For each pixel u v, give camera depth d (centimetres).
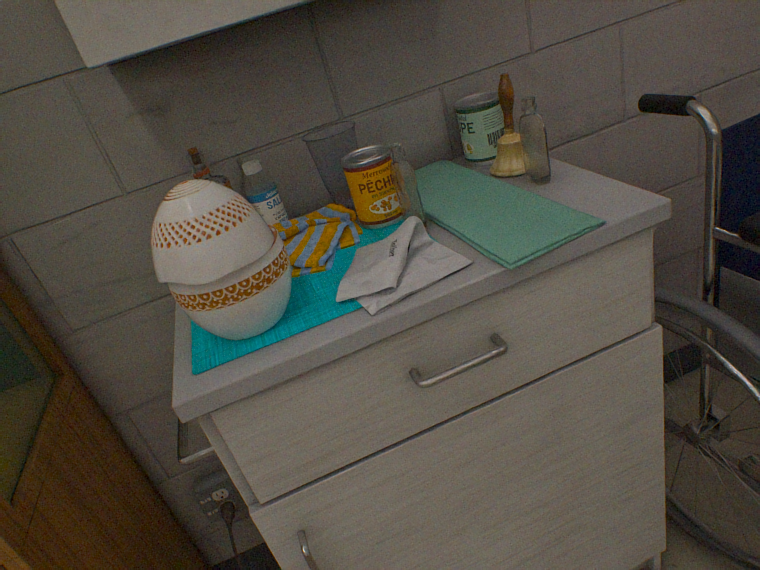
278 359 64.6
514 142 92.2
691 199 134.8
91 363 104.5
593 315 78.1
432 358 72.2
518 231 74.2
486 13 101.1
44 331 97.9
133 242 98.0
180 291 64.0
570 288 74.7
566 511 94.5
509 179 93.0
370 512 79.8
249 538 134.5
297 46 93.4
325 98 98.3
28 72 83.3
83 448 94.8
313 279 79.6
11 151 86.7
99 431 103.5
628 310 79.9
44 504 77.2
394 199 87.8
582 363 81.1
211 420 67.4
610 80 114.6
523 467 86.3
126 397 109.5
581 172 87.7
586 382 83.0
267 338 68.9
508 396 79.1
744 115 129.4
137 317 103.7
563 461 88.8
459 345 72.7
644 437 92.9
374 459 75.9
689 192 133.7
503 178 94.1
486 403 79.0
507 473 85.7
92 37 68.6
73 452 90.9
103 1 67.5
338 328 66.9
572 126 116.2
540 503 91.4
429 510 83.6
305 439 71.1
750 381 84.0
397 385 72.2
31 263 94.2
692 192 134.0
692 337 91.3
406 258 74.0
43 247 93.7
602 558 104.0
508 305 72.6
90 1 67.1
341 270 79.8
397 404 73.5
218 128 94.8
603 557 104.0
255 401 66.4
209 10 71.3
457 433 78.9
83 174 91.2
